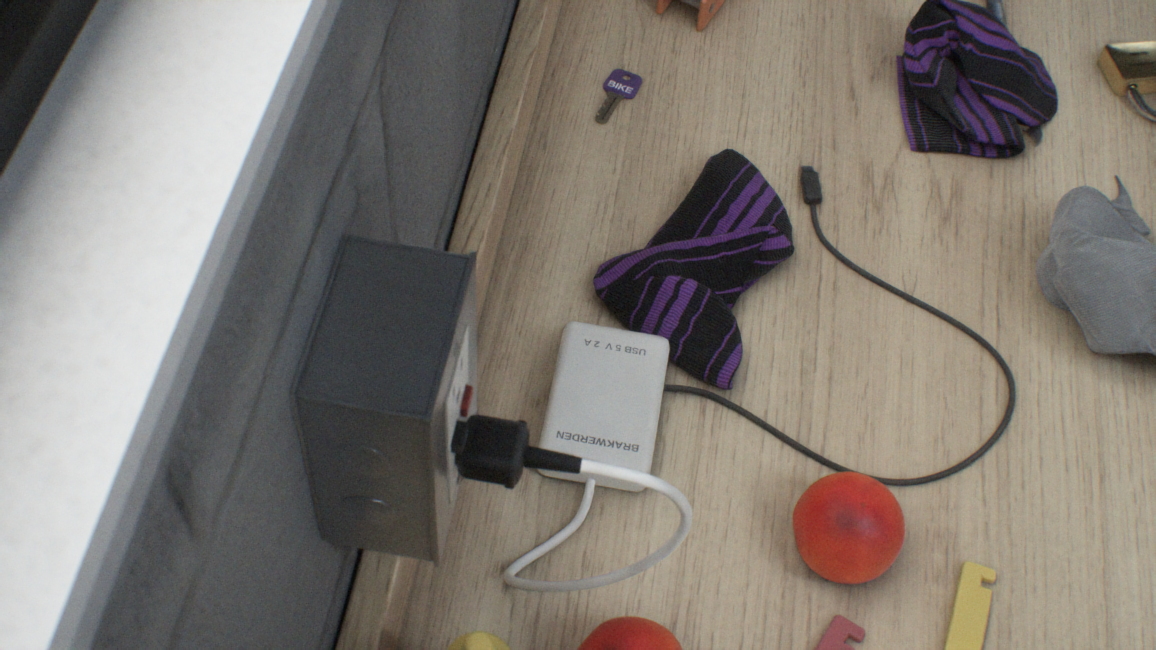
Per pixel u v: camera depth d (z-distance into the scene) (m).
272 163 0.395
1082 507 0.738
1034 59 0.913
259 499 0.439
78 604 0.311
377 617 0.616
